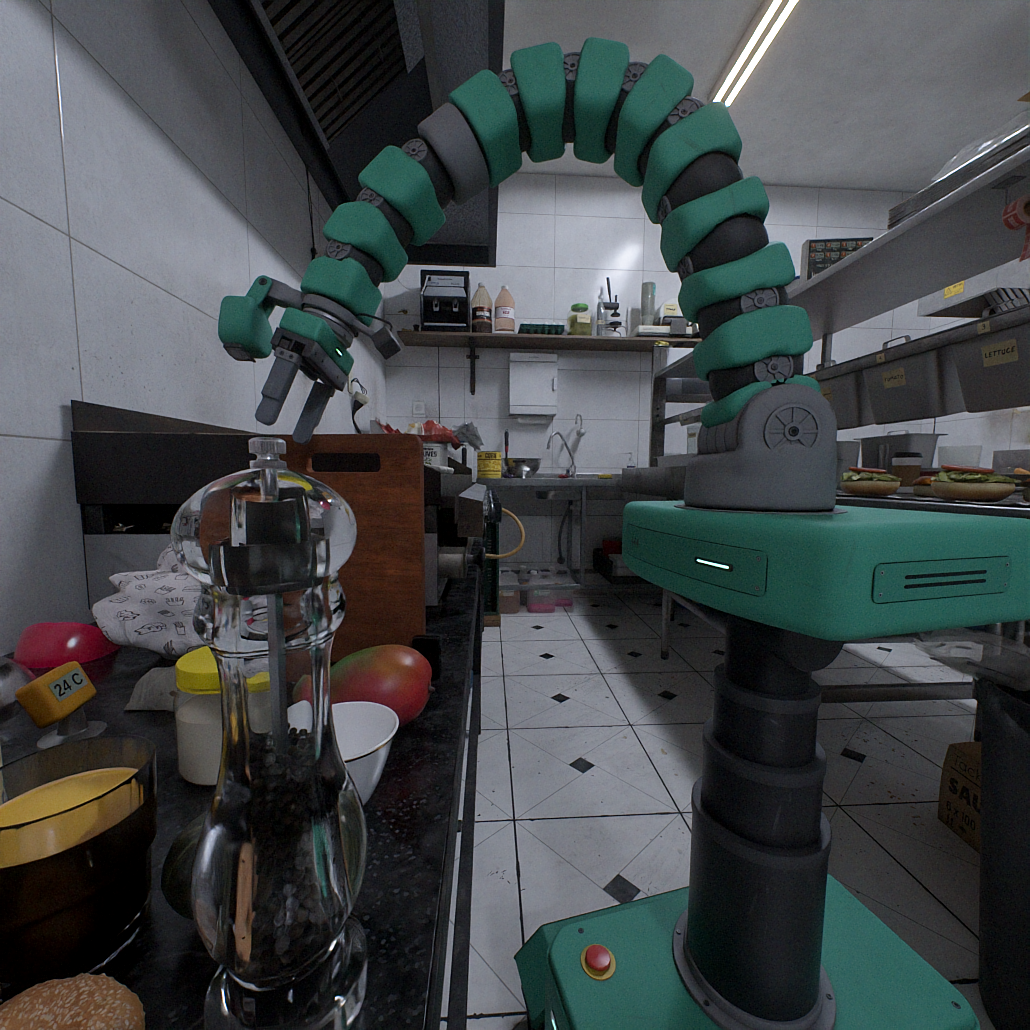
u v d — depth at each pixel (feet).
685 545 1.705
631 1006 1.951
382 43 5.919
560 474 11.531
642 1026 1.880
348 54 5.649
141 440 2.716
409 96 6.890
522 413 11.034
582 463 11.585
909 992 2.010
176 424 3.574
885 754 5.097
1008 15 7.080
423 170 1.793
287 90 5.653
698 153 1.666
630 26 7.289
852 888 3.435
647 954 2.163
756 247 1.676
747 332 1.665
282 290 1.874
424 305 10.332
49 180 2.594
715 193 1.658
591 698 6.337
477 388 11.244
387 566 2.186
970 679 7.004
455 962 2.193
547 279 11.117
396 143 7.463
